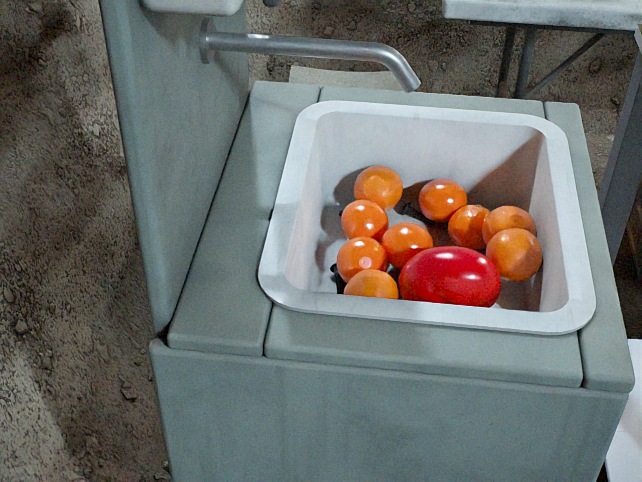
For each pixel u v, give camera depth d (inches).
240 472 35.61
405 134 41.93
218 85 36.04
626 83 104.65
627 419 60.60
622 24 65.58
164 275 30.03
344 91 43.38
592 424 31.02
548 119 41.75
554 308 33.81
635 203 88.44
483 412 31.29
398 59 32.23
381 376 30.67
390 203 41.77
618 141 53.78
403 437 32.80
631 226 89.18
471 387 30.48
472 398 30.86
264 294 32.26
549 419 31.12
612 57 104.84
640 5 65.51
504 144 41.63
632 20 65.28
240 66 40.52
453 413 31.53
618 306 32.07
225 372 31.51
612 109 104.69
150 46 25.97
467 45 106.83
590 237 35.02
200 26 32.02
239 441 34.20
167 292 30.61
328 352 30.24
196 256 33.84
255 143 39.78
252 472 35.51
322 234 42.00
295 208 35.91
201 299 32.02
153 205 27.93
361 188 41.69
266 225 35.32
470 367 29.84
